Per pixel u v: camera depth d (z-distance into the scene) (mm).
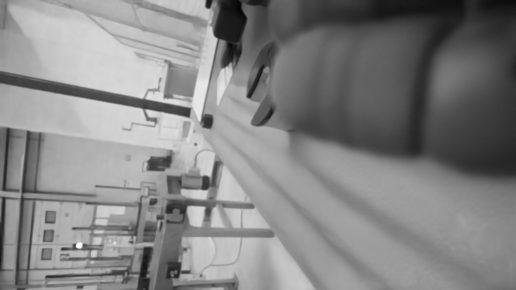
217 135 543
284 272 1906
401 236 141
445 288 118
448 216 121
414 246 134
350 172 183
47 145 9877
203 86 761
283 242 249
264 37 377
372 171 165
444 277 119
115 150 10736
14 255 10002
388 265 145
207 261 3774
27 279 10540
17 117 6975
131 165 11080
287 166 264
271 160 298
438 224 125
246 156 373
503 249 101
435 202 127
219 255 3318
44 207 10228
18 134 9493
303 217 226
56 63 7011
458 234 116
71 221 10677
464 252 113
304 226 223
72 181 10438
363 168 173
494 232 105
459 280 113
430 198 130
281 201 264
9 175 9669
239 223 2856
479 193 111
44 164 9978
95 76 7385
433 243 125
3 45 6554
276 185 279
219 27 375
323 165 212
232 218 3081
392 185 151
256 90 274
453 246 117
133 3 2046
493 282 102
